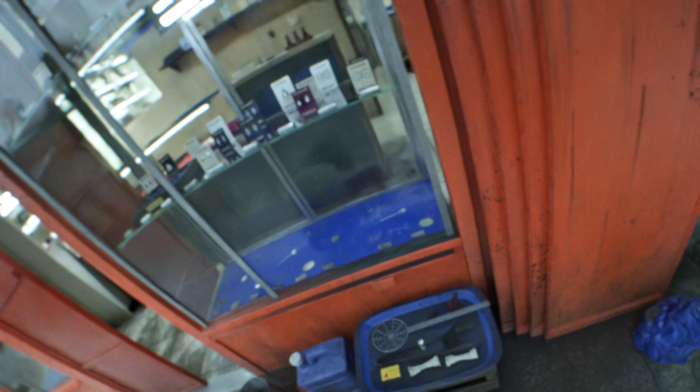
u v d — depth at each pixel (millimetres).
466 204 739
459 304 903
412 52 432
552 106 435
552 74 391
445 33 375
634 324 926
